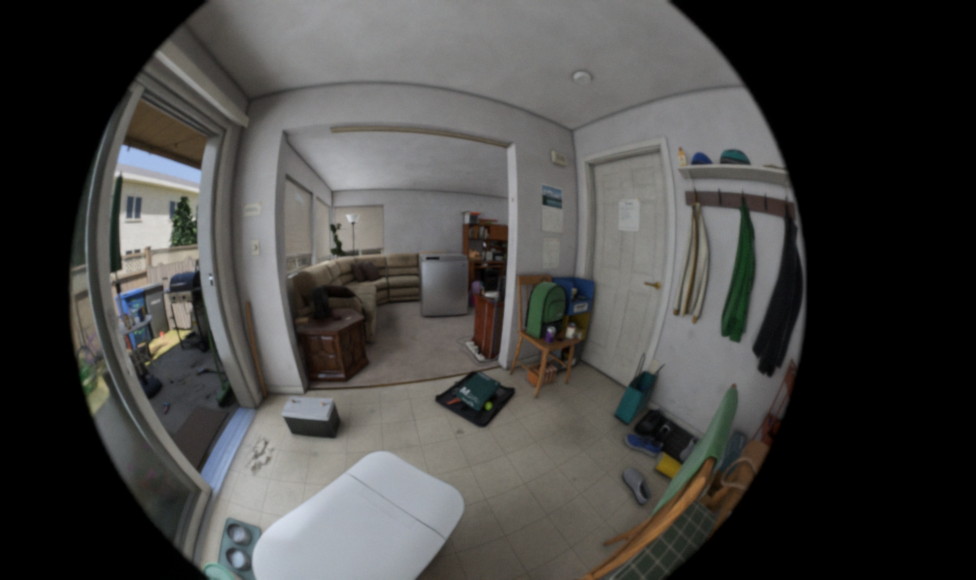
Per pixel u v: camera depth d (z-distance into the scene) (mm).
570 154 1626
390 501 407
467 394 1437
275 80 747
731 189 334
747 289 298
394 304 4039
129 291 908
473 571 333
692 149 531
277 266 1221
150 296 1358
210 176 737
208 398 1006
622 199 1323
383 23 534
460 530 550
